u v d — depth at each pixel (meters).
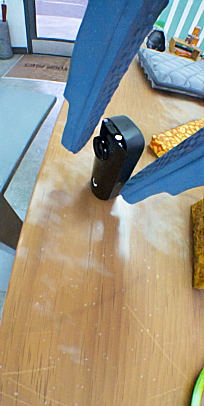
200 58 1.744
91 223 0.122
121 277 0.110
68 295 0.101
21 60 1.803
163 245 0.124
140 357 0.092
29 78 1.634
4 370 0.077
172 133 0.158
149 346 0.095
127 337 0.096
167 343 0.097
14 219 0.493
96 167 0.103
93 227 0.121
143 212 0.133
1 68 1.685
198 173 0.054
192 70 0.221
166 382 0.086
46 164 0.137
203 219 0.125
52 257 0.108
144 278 0.112
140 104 0.195
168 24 1.450
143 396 0.081
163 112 0.196
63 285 0.103
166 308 0.106
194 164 0.053
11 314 0.091
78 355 0.088
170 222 0.133
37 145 1.267
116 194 0.122
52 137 0.150
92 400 0.077
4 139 0.209
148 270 0.115
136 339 0.096
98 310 0.100
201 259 0.115
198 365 0.092
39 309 0.095
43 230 0.115
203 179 0.055
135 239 0.123
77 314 0.097
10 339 0.085
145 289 0.109
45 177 0.132
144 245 0.122
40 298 0.097
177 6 1.256
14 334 0.087
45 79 1.660
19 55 1.874
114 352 0.091
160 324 0.101
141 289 0.109
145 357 0.092
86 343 0.091
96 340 0.093
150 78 0.218
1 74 1.626
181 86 0.205
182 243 0.128
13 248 0.534
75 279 0.105
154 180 0.073
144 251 0.120
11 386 0.074
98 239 0.118
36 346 0.086
